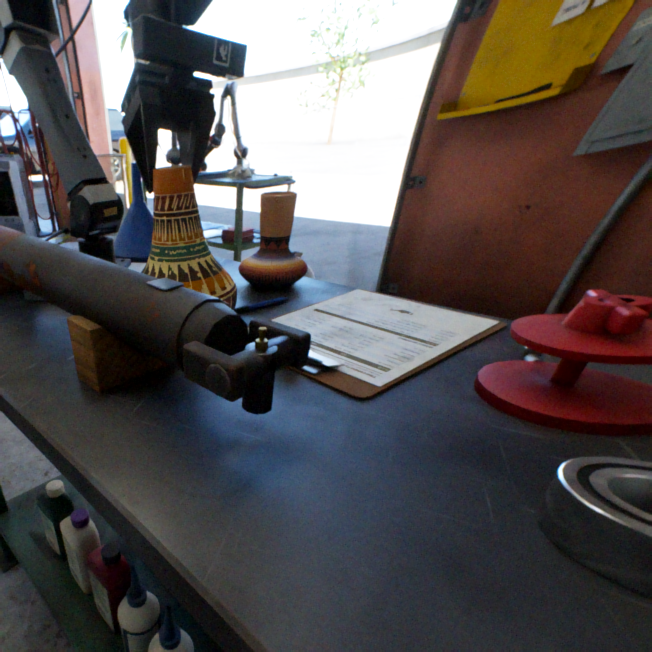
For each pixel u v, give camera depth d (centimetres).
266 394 35.9
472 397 45.8
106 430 42.0
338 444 39.4
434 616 25.7
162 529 31.3
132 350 49.2
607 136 204.8
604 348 38.5
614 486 30.4
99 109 492.1
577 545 28.8
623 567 27.5
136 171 91.3
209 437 40.6
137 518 32.2
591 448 38.6
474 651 24.2
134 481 35.7
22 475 173.6
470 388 47.3
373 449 38.7
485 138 237.5
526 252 239.6
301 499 33.5
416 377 49.7
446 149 249.5
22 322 67.6
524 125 227.7
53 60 70.8
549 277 236.9
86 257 51.7
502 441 39.4
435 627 25.1
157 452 38.9
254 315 68.3
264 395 35.9
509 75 227.4
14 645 116.6
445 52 233.2
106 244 77.9
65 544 103.2
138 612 84.1
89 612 101.7
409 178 259.3
